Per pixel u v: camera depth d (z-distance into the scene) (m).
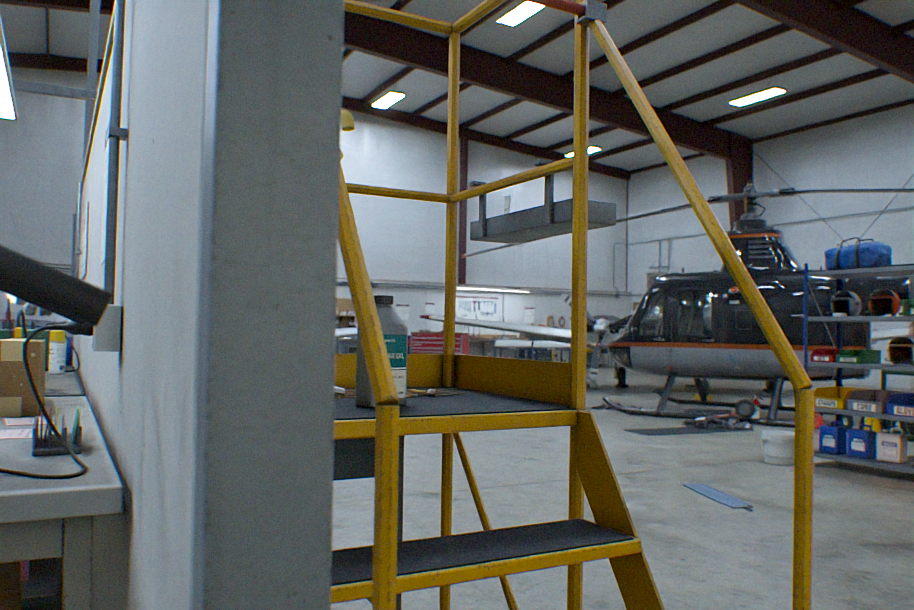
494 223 1.924
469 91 18.967
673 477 5.976
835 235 18.270
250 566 0.587
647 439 8.082
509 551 1.259
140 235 1.096
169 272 0.800
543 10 14.240
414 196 2.020
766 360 9.856
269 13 0.602
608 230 24.663
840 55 14.864
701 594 3.295
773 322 1.137
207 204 0.596
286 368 0.604
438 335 14.740
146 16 1.138
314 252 0.616
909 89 16.184
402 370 1.537
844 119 18.043
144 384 0.989
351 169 20.430
